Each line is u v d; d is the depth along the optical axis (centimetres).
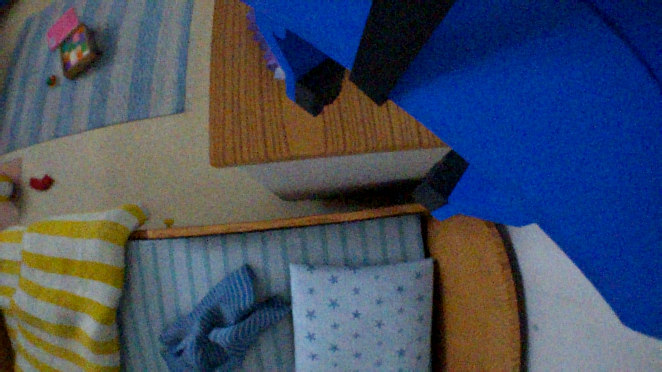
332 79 9.6
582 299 26.8
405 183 74.8
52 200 94.4
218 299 58.4
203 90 105.8
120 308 60.7
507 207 6.2
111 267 57.1
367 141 25.7
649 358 13.4
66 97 101.0
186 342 56.6
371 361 55.3
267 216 100.6
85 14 108.0
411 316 57.2
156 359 59.5
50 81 97.6
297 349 56.6
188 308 62.4
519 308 40.2
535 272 36.8
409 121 26.2
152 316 61.3
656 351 12.7
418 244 68.3
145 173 99.6
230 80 25.7
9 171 93.0
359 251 67.1
